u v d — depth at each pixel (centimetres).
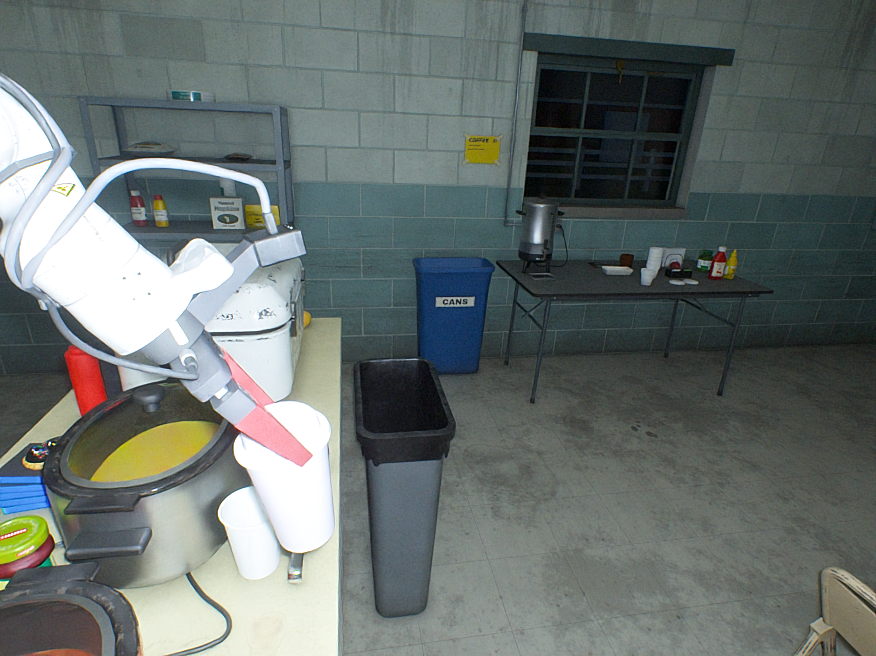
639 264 347.2
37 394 296.4
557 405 309.6
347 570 187.7
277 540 74.1
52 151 34.1
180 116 279.6
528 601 178.5
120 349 38.4
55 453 70.6
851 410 319.2
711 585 188.2
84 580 51.8
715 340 400.8
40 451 86.3
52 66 261.3
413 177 313.5
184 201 296.3
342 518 201.1
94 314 36.1
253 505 76.9
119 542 63.1
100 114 272.8
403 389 185.9
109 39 261.1
